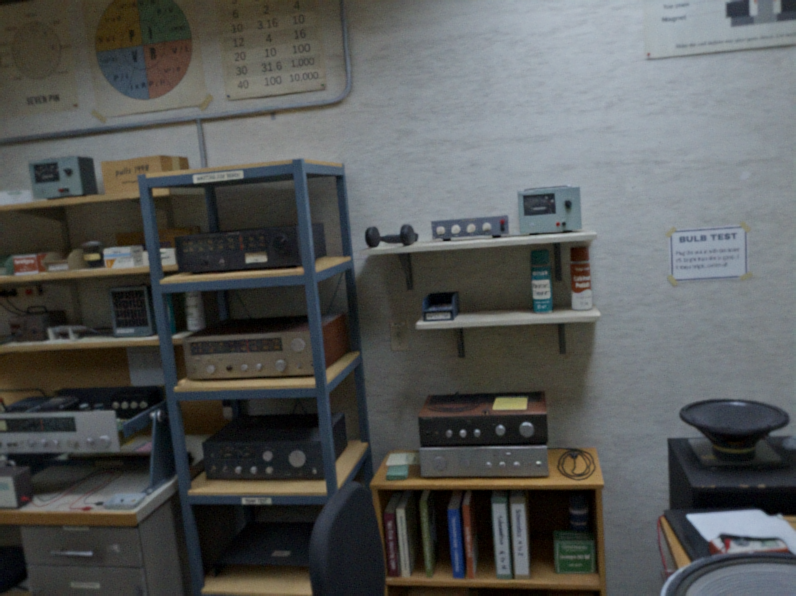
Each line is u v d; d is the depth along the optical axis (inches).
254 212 103.80
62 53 105.60
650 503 99.19
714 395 95.31
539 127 94.36
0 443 88.92
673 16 89.08
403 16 95.52
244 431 95.80
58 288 111.97
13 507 86.09
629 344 96.43
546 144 94.52
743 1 87.29
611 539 101.05
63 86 106.39
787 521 76.71
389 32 96.20
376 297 102.23
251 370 89.22
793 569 54.94
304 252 82.63
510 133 95.19
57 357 112.65
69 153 108.04
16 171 110.25
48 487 92.81
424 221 99.22
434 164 97.75
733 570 55.58
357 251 101.73
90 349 111.28
